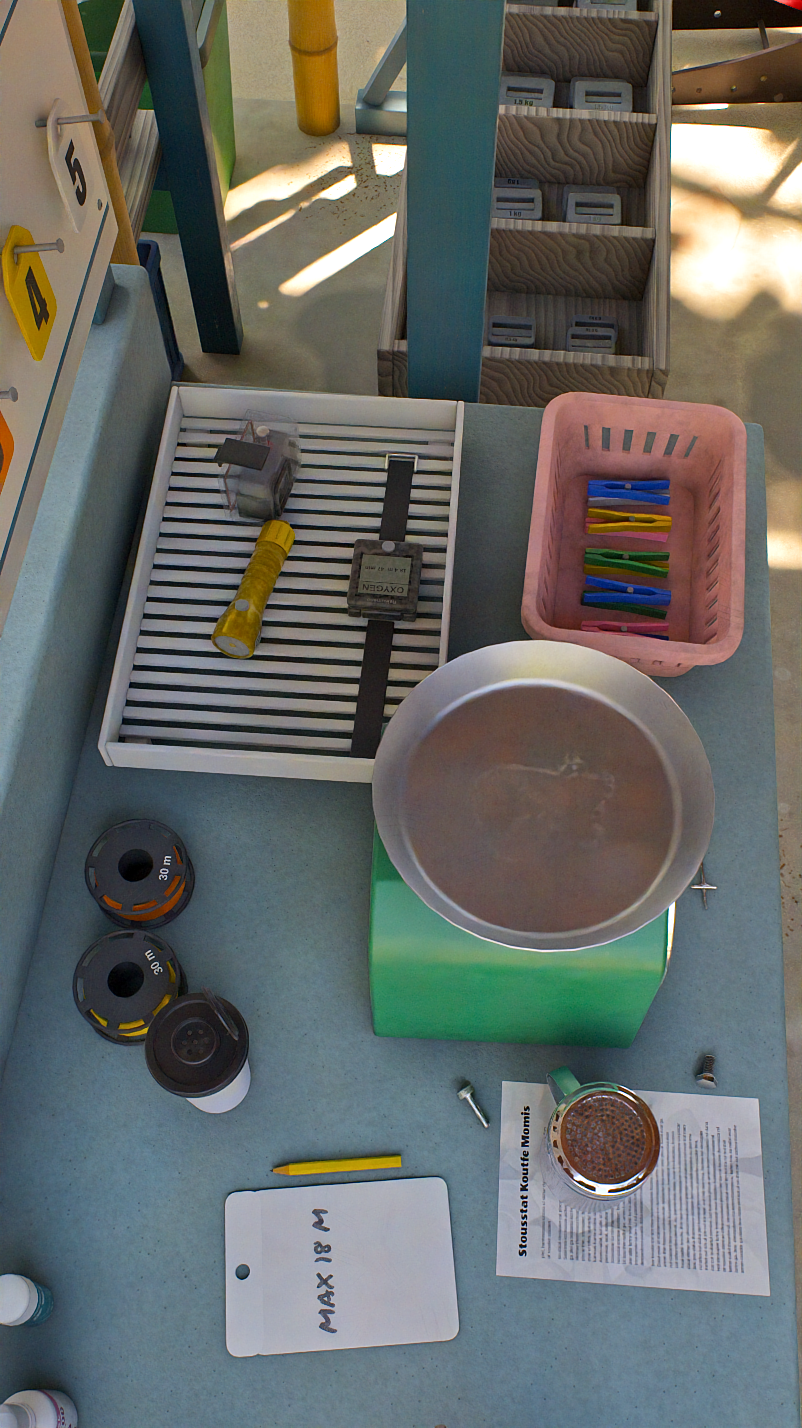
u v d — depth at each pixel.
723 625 0.997
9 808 0.869
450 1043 0.916
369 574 1.049
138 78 1.816
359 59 2.728
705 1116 0.890
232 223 2.500
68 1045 0.919
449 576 1.042
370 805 1.003
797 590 2.089
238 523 1.131
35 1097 0.902
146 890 0.932
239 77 2.705
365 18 2.792
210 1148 0.884
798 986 1.785
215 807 1.004
